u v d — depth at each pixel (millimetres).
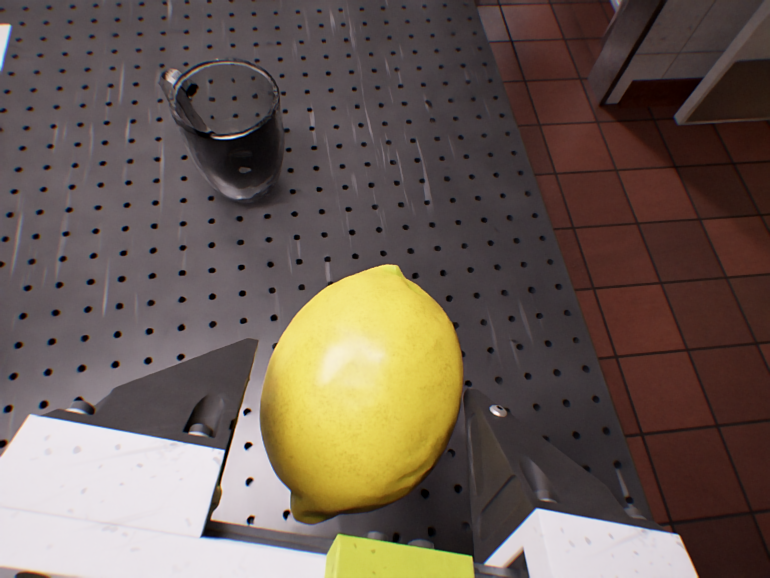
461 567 103
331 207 486
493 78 573
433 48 589
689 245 1530
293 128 525
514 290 458
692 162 1673
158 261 451
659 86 1708
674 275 1481
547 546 124
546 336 440
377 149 519
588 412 413
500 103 557
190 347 418
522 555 135
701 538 1178
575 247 1505
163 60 557
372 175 505
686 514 1199
